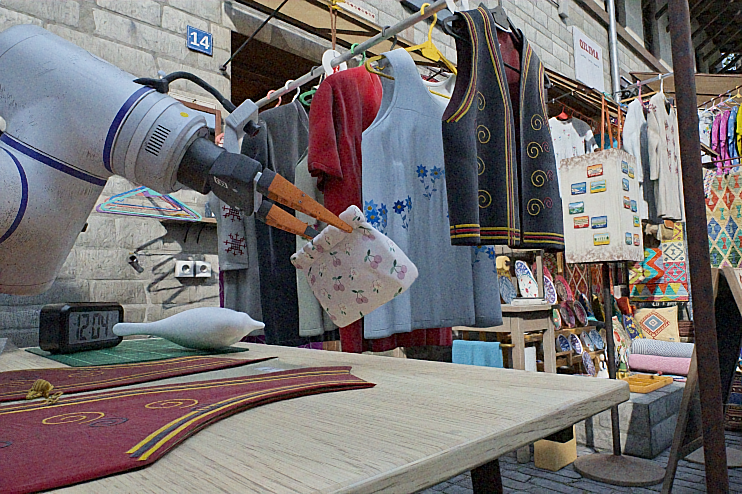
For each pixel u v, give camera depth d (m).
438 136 1.118
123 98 0.477
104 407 0.361
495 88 0.968
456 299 1.101
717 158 5.898
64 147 0.474
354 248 0.524
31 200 0.452
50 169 0.472
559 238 1.092
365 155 1.008
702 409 0.746
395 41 1.291
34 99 0.467
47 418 0.331
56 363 0.663
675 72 0.792
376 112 1.195
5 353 0.812
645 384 2.818
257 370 0.545
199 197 2.383
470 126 0.888
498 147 0.960
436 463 0.255
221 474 0.230
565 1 5.384
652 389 2.748
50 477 0.221
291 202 0.486
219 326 0.693
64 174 0.480
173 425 0.300
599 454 2.425
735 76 5.824
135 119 0.476
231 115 0.530
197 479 0.224
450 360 3.601
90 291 2.030
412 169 1.070
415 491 0.243
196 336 0.729
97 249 2.061
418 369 0.538
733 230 5.031
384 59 1.096
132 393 0.412
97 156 0.490
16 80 0.463
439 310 1.080
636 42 6.959
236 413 0.352
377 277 0.517
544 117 1.104
